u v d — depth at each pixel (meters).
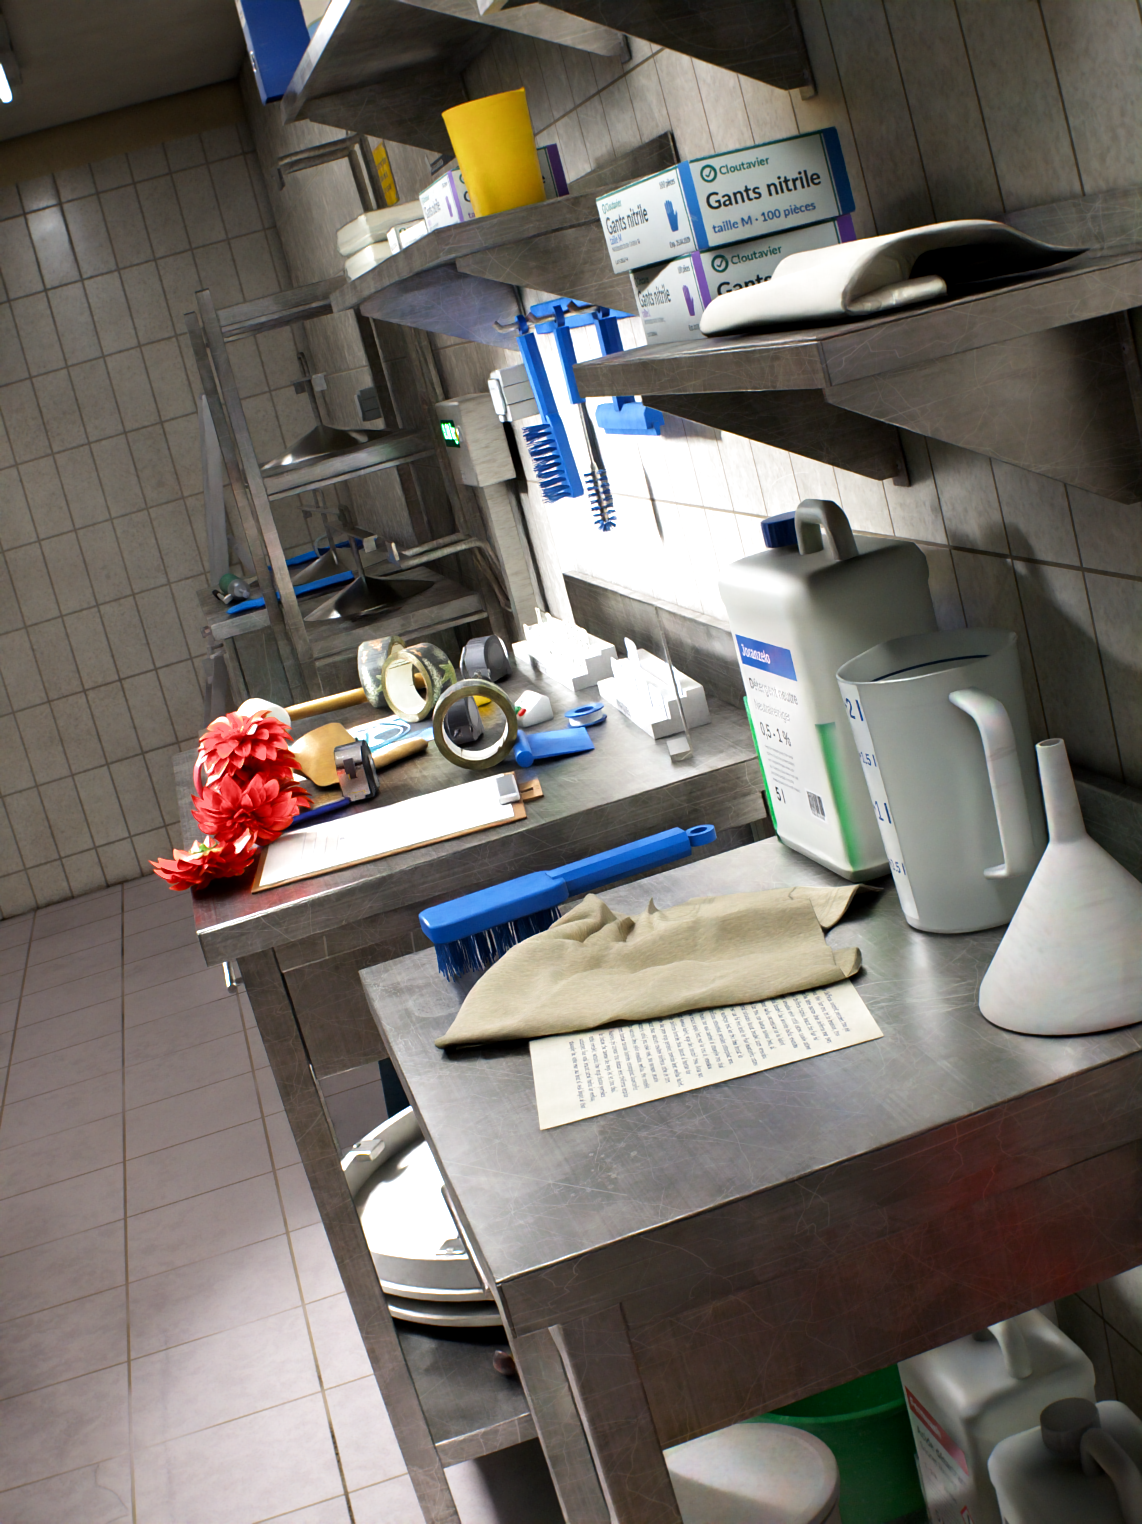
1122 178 1.163
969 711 1.338
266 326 4.465
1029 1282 1.333
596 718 2.462
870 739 1.420
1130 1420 1.513
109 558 6.135
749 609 1.637
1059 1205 1.328
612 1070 1.358
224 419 4.504
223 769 2.341
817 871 1.667
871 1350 1.314
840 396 1.189
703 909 1.622
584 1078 1.357
